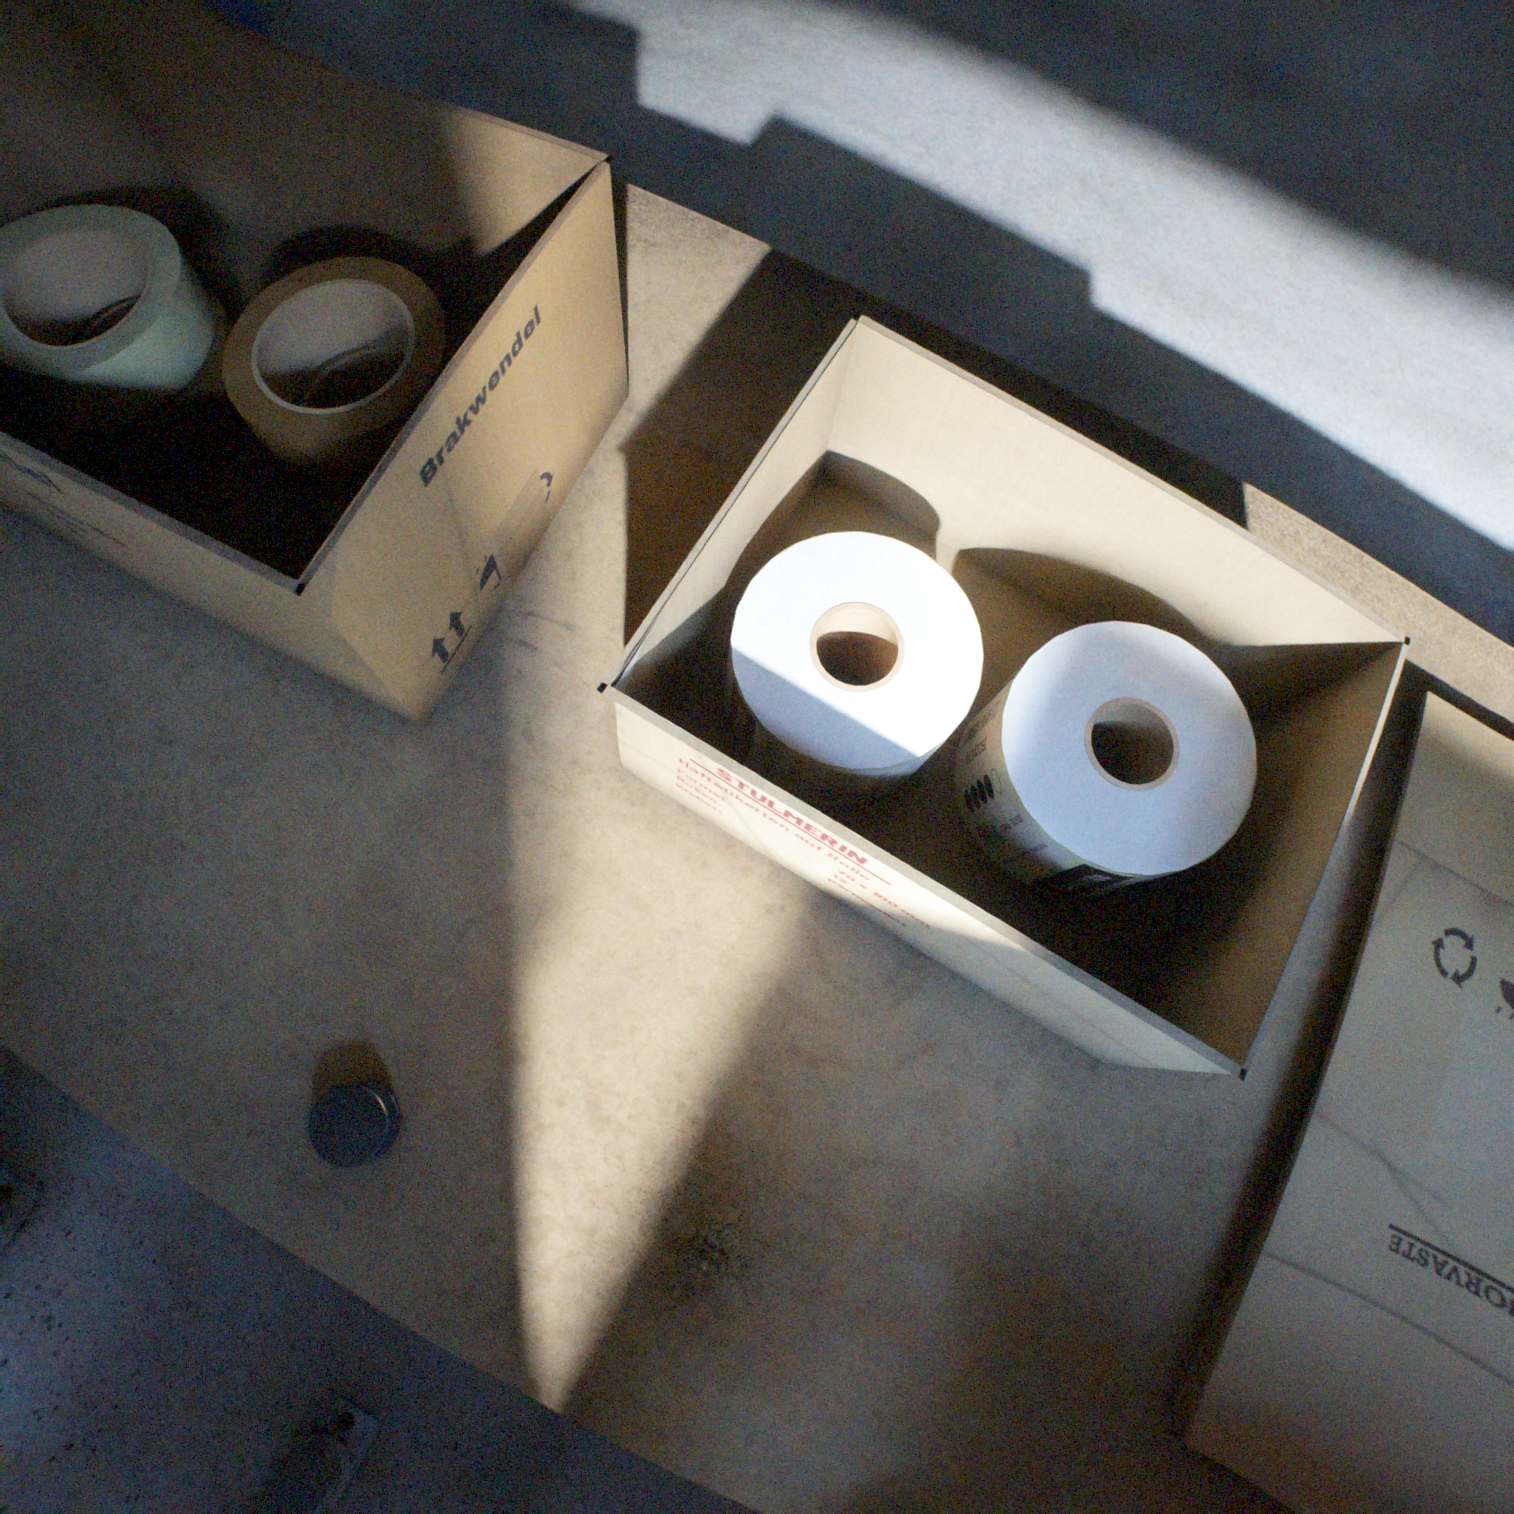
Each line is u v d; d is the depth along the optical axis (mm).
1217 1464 427
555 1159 453
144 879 477
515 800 498
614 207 603
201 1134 446
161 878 477
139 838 482
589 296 451
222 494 531
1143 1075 477
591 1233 445
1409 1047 466
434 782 498
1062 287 876
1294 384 865
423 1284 435
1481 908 488
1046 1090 473
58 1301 609
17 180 478
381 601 403
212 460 537
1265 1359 422
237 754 496
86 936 467
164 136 517
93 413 470
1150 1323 444
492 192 451
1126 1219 458
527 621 525
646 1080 464
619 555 538
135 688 503
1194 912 473
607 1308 437
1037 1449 426
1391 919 484
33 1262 614
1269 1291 431
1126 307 875
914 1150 462
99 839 481
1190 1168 466
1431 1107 458
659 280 589
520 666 517
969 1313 443
